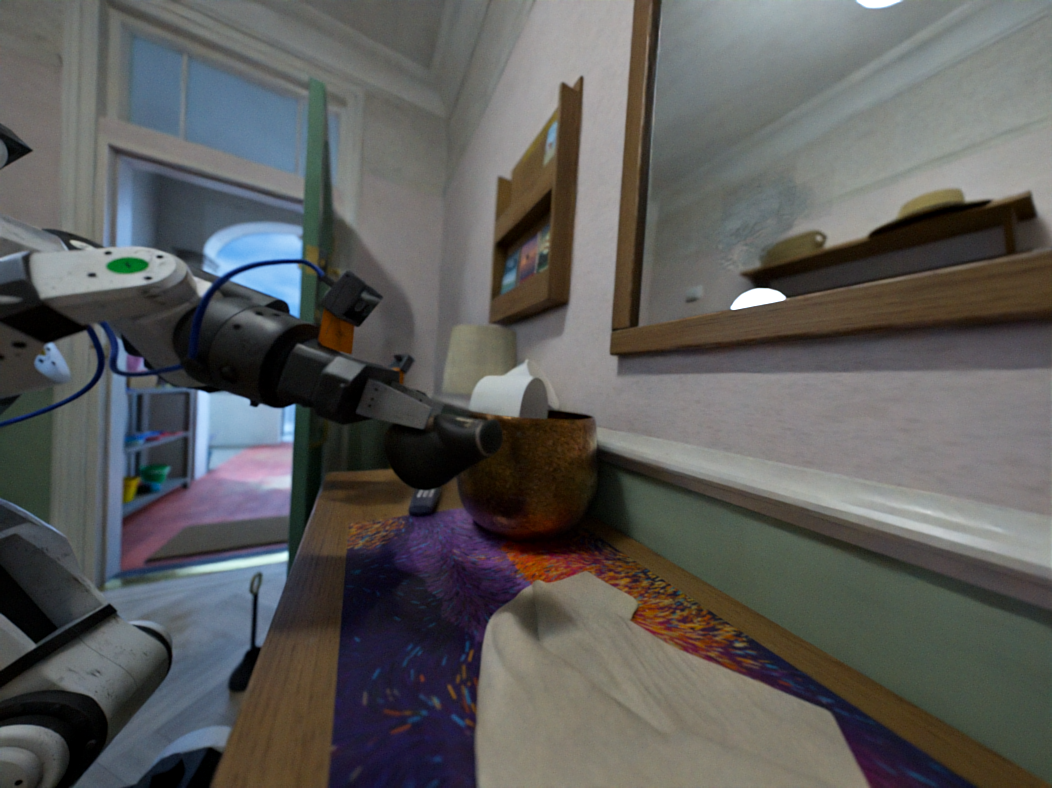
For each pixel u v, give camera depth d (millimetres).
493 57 1280
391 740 206
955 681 245
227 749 198
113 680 431
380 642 283
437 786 184
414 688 242
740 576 383
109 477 1427
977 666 236
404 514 566
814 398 328
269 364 261
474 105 1491
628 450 519
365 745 203
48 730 371
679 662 280
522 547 469
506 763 185
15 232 416
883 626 279
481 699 223
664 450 473
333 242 1740
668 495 476
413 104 1885
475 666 265
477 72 1472
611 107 629
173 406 2774
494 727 202
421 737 209
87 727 394
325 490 662
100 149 1333
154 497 2210
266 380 264
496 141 1205
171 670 1051
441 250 2006
